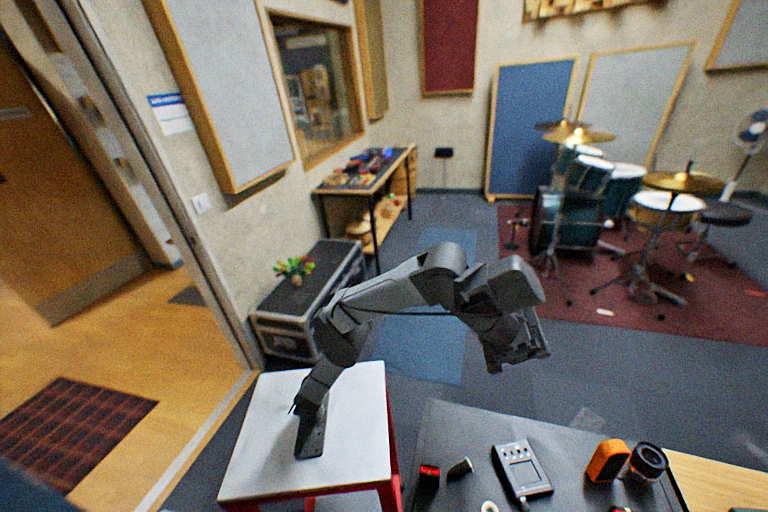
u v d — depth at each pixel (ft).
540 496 1.990
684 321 6.815
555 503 1.968
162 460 5.325
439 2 10.523
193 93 4.435
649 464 1.869
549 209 8.403
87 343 7.994
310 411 2.383
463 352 6.639
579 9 9.524
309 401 2.297
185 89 4.436
